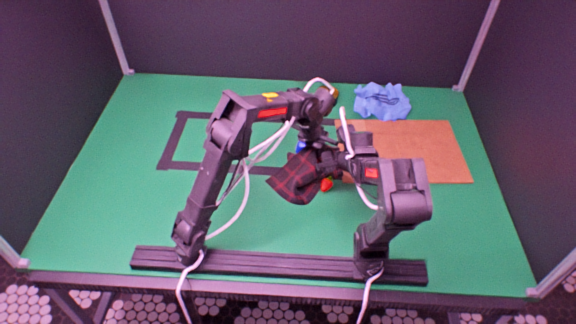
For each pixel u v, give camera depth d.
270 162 1.337
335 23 1.459
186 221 0.952
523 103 1.173
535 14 1.135
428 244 1.137
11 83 1.018
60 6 1.202
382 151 1.378
